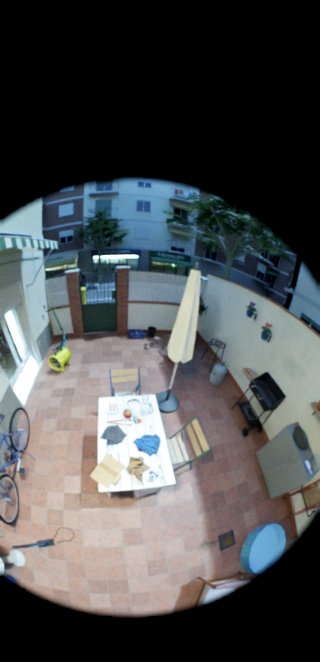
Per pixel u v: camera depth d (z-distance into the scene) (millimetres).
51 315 3945
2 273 1528
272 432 2173
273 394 2069
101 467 1417
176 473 2075
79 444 2332
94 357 3813
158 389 3153
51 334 4229
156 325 4612
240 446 2319
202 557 1219
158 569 1164
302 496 1172
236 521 1497
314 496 916
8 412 2216
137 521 1632
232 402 2989
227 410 2845
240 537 1310
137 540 1457
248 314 2261
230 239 3243
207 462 2170
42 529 1417
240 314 2736
